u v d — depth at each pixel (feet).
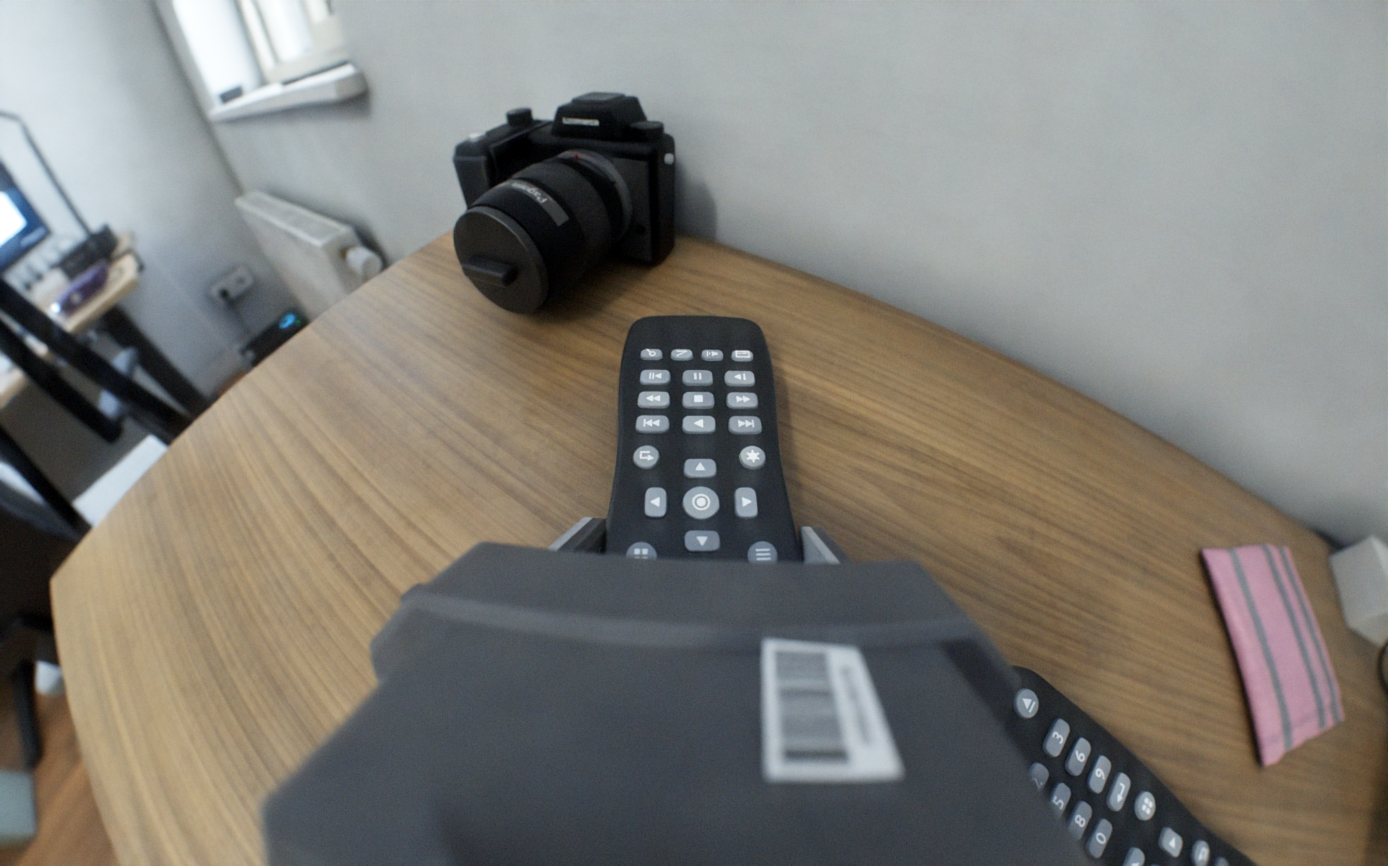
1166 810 0.210
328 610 0.417
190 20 1.562
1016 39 0.436
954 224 0.704
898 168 0.690
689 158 0.897
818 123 0.706
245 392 0.636
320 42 1.721
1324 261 0.300
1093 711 0.358
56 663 0.666
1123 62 0.365
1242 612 0.377
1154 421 0.681
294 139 1.814
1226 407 0.552
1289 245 0.335
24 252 1.257
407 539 0.492
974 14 0.443
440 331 0.751
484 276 0.619
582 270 0.722
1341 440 0.384
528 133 0.754
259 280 4.034
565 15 0.746
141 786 0.207
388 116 1.274
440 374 0.679
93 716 0.229
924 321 0.822
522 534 0.511
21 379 0.994
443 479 0.553
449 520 0.515
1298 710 0.262
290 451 0.560
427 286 0.848
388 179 1.586
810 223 0.869
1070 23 0.375
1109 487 0.571
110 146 1.831
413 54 1.000
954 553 0.508
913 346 0.768
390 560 0.471
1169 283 0.518
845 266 0.898
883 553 0.510
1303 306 0.359
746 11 0.606
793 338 0.763
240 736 0.294
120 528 0.416
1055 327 0.712
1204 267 0.459
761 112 0.743
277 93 1.328
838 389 0.688
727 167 0.870
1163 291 0.533
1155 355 0.607
